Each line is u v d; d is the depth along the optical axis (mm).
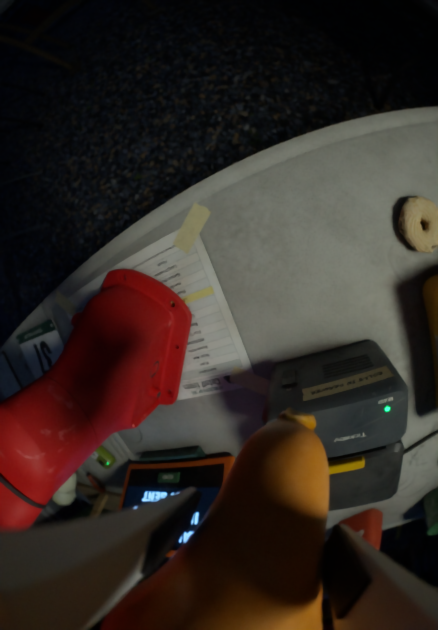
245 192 242
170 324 304
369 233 217
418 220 180
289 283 261
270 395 230
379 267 225
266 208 242
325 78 604
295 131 753
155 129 894
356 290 241
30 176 1066
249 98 742
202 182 251
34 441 159
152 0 473
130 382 261
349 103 623
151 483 382
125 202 1053
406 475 289
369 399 168
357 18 322
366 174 196
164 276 300
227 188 246
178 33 623
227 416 343
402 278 219
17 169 1195
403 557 1358
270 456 62
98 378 244
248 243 260
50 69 820
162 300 301
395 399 161
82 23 586
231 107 774
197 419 362
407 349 239
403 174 180
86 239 1187
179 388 350
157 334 276
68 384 225
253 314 284
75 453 196
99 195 1080
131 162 982
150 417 393
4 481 136
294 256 250
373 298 237
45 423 178
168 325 299
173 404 366
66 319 383
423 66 346
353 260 232
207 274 284
